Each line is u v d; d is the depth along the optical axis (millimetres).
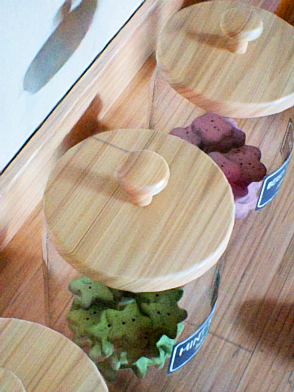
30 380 431
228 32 597
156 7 834
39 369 436
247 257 720
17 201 688
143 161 499
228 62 612
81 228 500
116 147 546
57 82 709
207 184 531
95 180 525
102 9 738
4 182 661
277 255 724
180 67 604
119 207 512
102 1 730
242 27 595
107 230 500
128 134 555
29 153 684
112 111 824
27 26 608
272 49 627
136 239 498
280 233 740
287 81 605
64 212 507
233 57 616
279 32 642
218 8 656
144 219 508
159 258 490
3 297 672
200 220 512
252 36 596
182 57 612
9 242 709
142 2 836
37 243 711
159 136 556
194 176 535
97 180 526
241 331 670
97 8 726
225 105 587
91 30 734
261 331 672
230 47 618
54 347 445
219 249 500
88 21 718
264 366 650
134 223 505
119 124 813
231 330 670
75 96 733
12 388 395
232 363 650
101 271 482
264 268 714
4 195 656
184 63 607
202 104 594
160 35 627
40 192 732
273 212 756
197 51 617
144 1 840
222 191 529
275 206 761
